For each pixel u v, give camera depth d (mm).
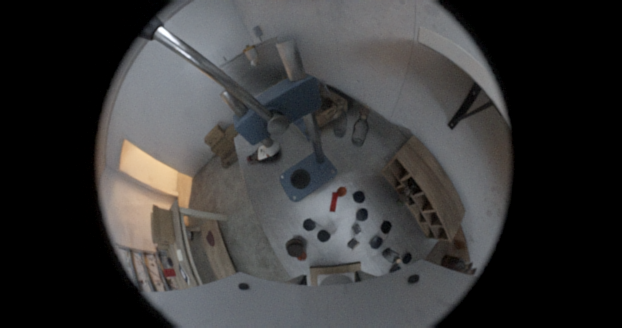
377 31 154
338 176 444
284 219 420
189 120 1279
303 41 446
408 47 123
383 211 344
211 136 1458
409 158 264
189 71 765
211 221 1225
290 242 330
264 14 377
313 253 342
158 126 862
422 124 249
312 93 173
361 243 318
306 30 353
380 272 242
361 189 401
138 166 909
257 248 1165
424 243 225
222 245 1044
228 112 1684
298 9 237
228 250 1200
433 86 139
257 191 498
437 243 192
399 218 313
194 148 1674
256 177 531
